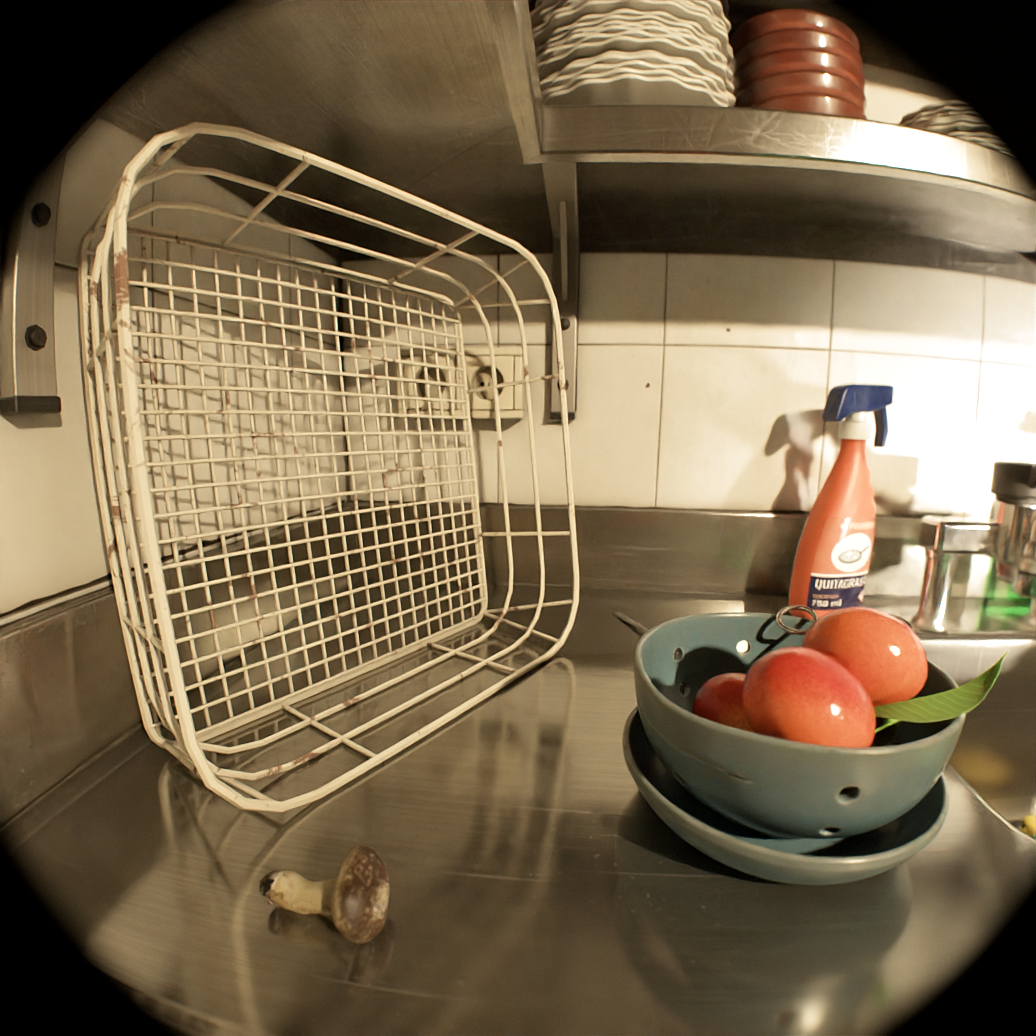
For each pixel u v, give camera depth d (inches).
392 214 23.51
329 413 16.68
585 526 26.73
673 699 13.03
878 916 8.31
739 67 18.34
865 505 22.08
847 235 23.27
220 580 13.95
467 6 10.52
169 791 11.41
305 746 13.62
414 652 19.71
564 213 20.37
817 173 18.07
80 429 12.09
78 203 11.01
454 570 27.85
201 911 8.31
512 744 14.01
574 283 24.47
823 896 8.91
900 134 13.97
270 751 13.30
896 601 25.52
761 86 17.47
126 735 12.91
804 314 24.30
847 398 21.39
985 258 22.66
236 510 18.87
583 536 26.84
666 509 26.59
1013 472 19.81
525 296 25.38
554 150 15.16
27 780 9.86
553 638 20.25
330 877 9.41
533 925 8.56
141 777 11.78
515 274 25.22
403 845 10.35
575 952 8.03
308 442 23.95
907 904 8.47
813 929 8.22
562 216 20.50
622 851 10.29
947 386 24.21
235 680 17.01
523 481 27.17
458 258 25.31
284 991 7.04
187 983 6.85
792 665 8.63
